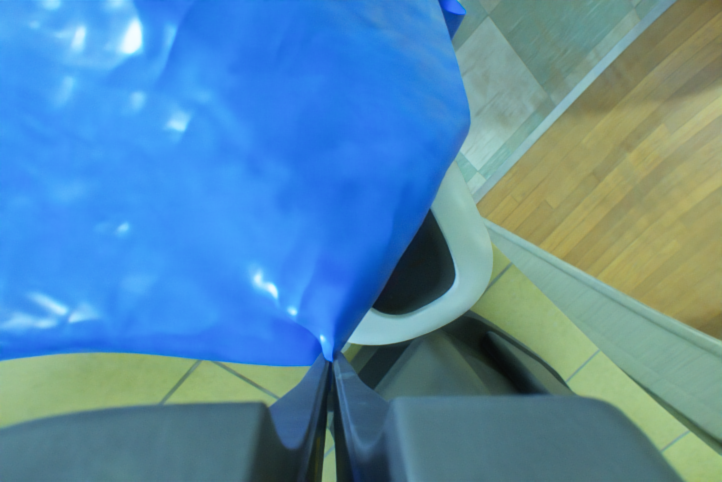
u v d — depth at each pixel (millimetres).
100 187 139
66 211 141
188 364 221
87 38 134
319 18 143
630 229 1402
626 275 1462
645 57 1215
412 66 153
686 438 322
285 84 132
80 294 141
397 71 147
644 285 1493
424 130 141
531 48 1134
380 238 129
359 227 127
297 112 130
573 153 1264
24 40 135
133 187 137
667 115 1291
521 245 836
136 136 135
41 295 141
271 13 138
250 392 234
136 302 139
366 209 128
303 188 126
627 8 1159
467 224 167
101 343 149
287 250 125
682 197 1402
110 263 139
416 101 145
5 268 141
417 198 136
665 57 1229
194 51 131
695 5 1199
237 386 231
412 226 136
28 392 207
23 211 141
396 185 133
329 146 130
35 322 144
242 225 129
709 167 1383
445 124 146
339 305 123
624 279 1466
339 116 133
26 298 142
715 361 485
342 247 125
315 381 101
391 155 134
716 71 1276
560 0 1111
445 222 164
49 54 135
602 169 1304
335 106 133
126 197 138
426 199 138
